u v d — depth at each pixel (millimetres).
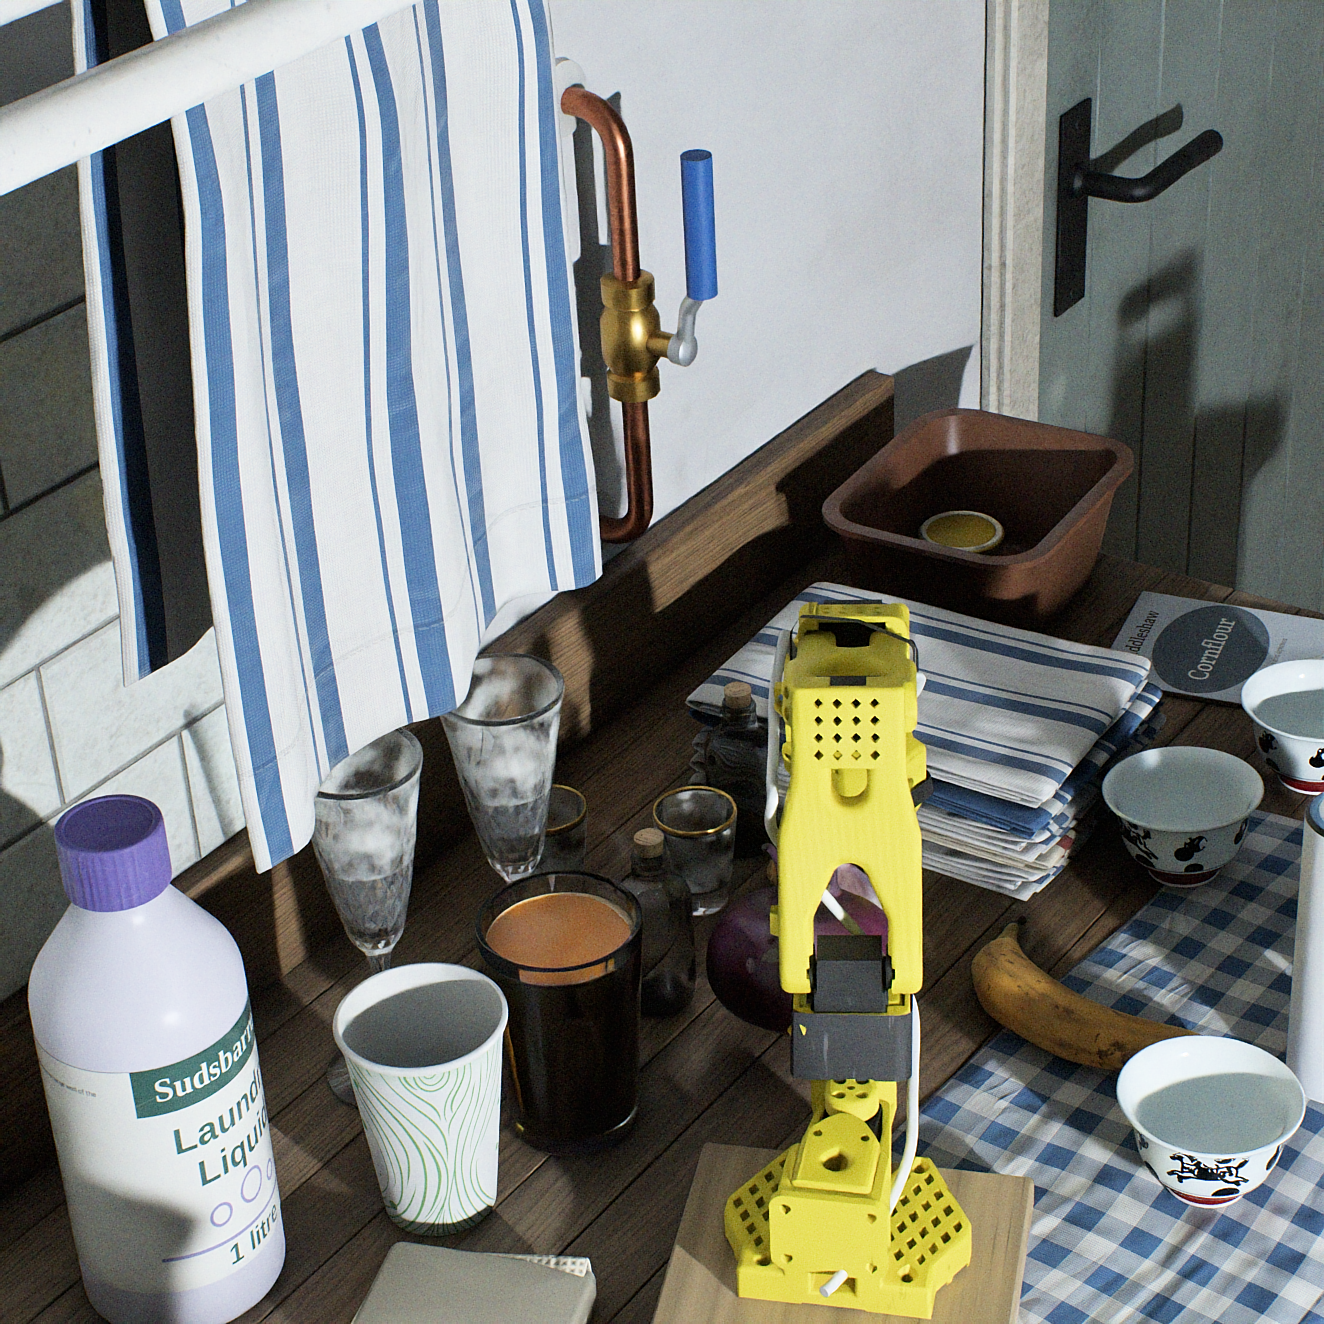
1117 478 1780
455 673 1200
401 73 1077
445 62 1109
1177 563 2465
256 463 1061
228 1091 1258
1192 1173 1316
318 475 1114
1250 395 2496
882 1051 1288
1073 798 1564
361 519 1141
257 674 1098
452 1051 1373
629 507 1655
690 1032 1475
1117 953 1512
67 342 1288
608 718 1727
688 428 1754
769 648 1663
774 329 1805
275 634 1098
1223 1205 1345
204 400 1033
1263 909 1537
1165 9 2147
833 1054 1290
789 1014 1410
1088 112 2079
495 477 1216
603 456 1685
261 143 1036
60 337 1284
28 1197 1395
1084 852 1593
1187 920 1532
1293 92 2388
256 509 1068
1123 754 1602
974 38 1915
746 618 1824
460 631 1197
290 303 1076
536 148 1149
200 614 1137
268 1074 1464
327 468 1117
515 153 1146
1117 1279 1309
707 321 1738
